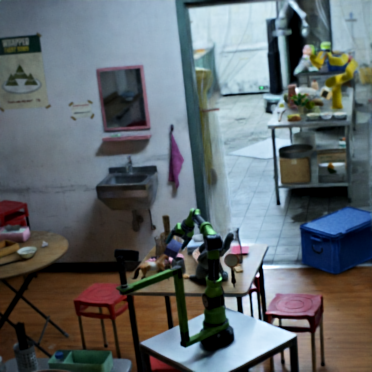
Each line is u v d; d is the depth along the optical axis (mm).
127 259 3411
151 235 6468
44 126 6363
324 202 7779
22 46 6181
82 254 6664
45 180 6517
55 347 5406
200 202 6267
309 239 6213
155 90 6066
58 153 6413
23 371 3515
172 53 5943
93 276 6580
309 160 7918
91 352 3535
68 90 6219
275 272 6247
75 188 6481
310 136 8807
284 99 8557
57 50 6132
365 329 5163
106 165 6355
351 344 4993
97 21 5988
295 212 7585
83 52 6092
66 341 5477
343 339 5069
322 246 6111
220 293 3747
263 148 10099
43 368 3571
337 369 4718
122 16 5934
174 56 5948
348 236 6073
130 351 5238
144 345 3884
